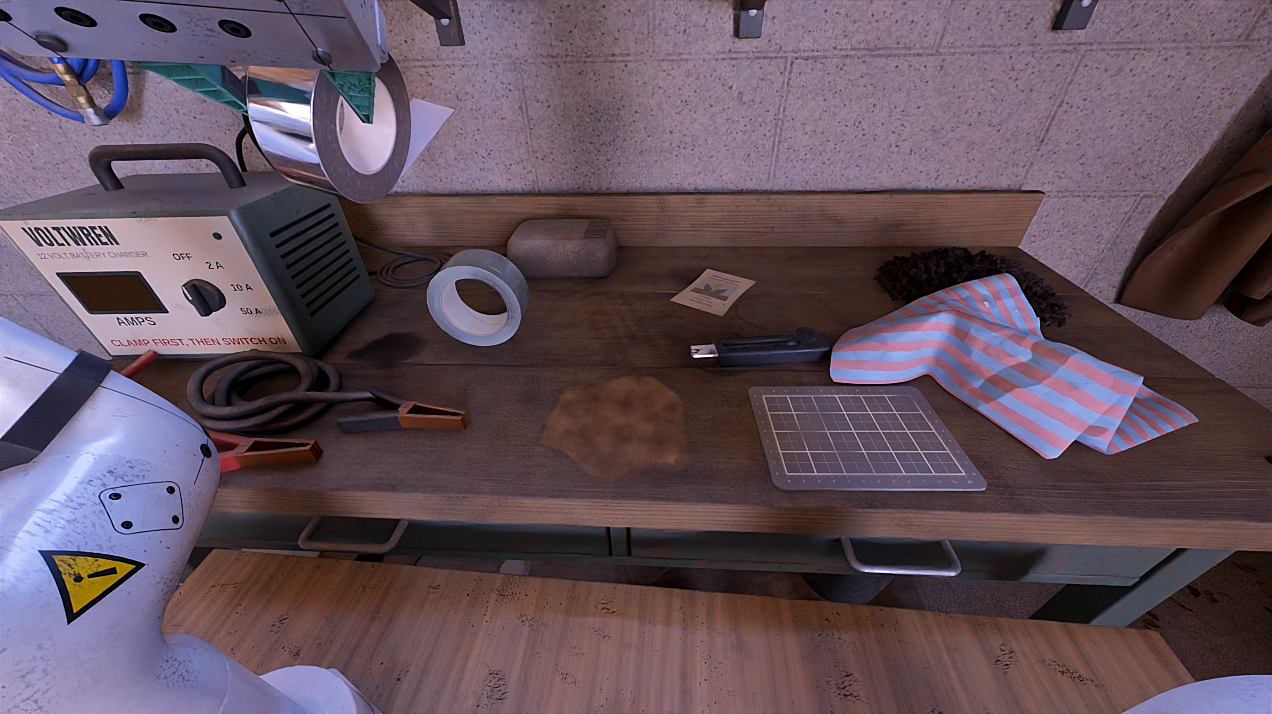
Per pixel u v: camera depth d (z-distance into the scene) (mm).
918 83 663
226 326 505
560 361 535
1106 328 564
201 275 469
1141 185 730
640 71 673
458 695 358
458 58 677
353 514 412
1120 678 357
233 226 439
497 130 734
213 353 528
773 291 659
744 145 727
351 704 293
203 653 215
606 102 701
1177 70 637
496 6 636
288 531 521
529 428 447
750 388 483
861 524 377
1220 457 399
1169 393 466
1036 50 633
